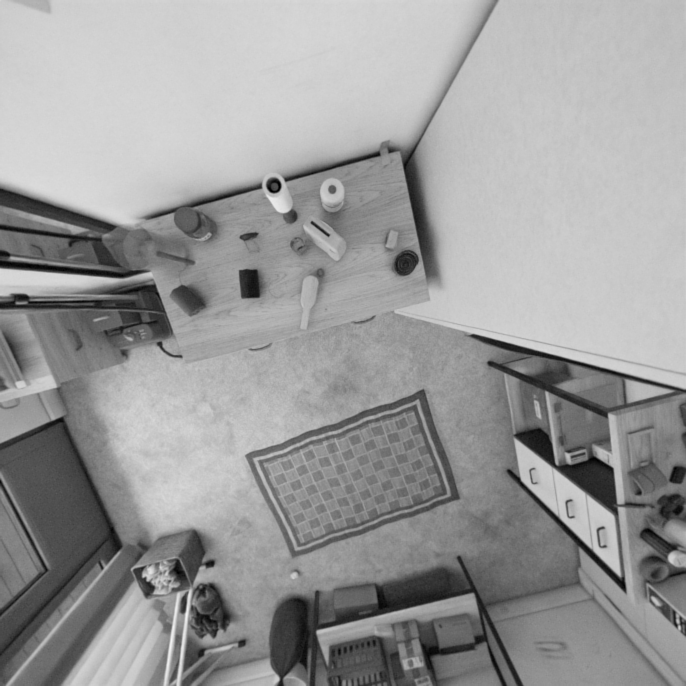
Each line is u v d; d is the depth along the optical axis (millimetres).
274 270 768
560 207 360
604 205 306
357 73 451
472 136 498
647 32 235
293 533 1887
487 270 561
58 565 1509
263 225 749
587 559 1887
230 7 309
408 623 1696
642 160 262
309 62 406
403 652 1578
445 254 732
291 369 1701
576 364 515
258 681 1952
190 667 2006
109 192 596
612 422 948
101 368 1459
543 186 378
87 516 1717
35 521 1461
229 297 777
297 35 361
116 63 336
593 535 1209
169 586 1673
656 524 970
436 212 720
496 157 452
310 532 1888
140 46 324
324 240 637
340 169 730
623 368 335
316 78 439
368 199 744
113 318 1319
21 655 2004
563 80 315
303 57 395
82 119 400
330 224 752
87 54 317
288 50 378
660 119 242
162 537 1865
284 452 1787
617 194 290
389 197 744
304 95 468
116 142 461
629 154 271
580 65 293
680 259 253
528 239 430
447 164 606
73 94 360
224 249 756
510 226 462
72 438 1742
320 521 1876
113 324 1324
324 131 583
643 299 292
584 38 283
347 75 449
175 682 1670
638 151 263
